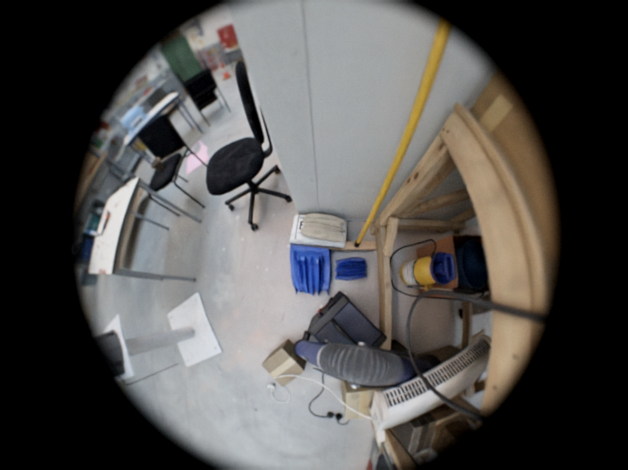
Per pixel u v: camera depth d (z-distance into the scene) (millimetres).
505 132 131
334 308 683
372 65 216
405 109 310
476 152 204
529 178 105
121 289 998
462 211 834
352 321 663
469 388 330
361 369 301
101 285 1005
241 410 691
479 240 669
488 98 137
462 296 249
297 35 161
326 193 781
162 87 1918
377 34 147
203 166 1444
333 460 506
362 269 956
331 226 899
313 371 817
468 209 709
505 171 142
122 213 452
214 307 969
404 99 282
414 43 143
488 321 778
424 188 535
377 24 127
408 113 320
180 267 1076
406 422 344
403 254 1038
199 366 803
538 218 97
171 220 1241
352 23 134
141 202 1402
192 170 1441
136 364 712
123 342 295
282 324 930
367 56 198
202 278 1042
